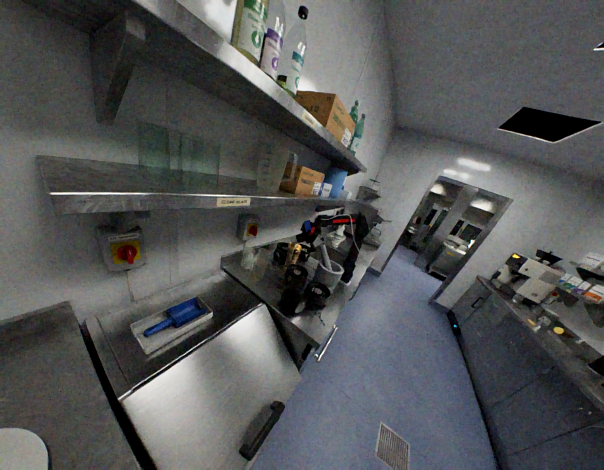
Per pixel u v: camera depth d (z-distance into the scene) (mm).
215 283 788
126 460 287
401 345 2017
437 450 1138
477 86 1286
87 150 364
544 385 1089
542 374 1140
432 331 2437
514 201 2210
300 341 723
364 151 1953
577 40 720
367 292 2883
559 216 1979
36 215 341
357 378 1504
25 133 282
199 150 573
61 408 311
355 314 2289
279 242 1203
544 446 910
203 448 418
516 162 2105
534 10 684
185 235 680
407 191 2925
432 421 1320
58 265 408
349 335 1933
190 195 357
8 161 279
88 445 284
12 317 364
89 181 262
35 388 319
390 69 1482
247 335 641
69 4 201
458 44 1010
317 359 840
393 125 2481
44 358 366
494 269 2504
